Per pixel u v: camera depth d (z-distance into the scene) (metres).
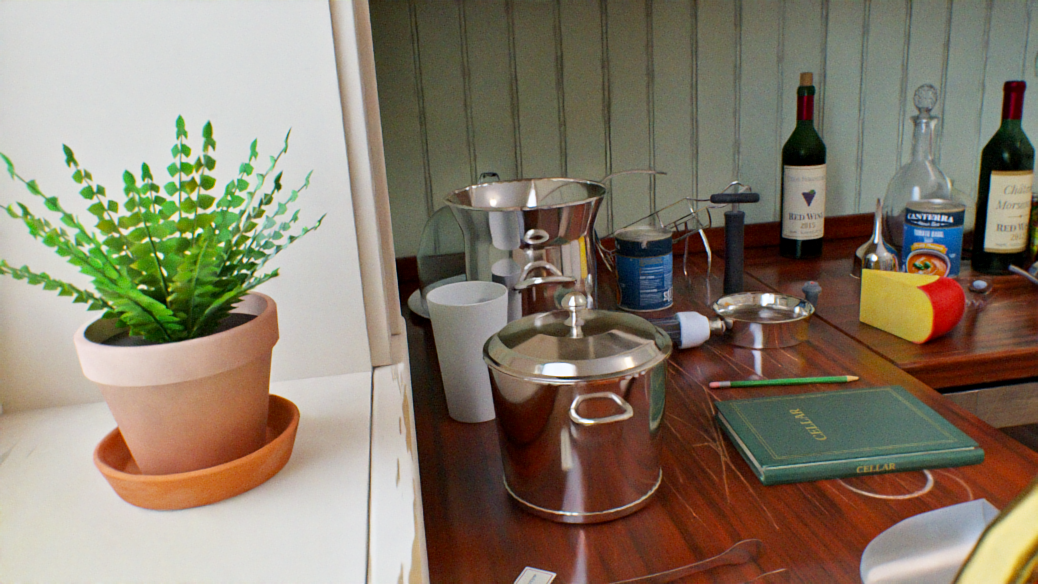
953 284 1.079
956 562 0.631
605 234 1.559
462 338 0.893
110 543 0.441
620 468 0.709
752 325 1.083
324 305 0.636
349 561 0.412
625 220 1.557
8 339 0.607
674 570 0.636
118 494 0.479
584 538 0.706
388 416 0.572
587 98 1.485
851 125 1.575
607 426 0.691
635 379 0.686
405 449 0.524
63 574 0.417
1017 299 1.218
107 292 0.403
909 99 1.578
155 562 0.422
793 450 0.792
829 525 0.701
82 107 0.572
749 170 1.568
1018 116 1.278
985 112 1.609
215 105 0.585
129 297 0.423
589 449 0.696
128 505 0.478
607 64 1.476
